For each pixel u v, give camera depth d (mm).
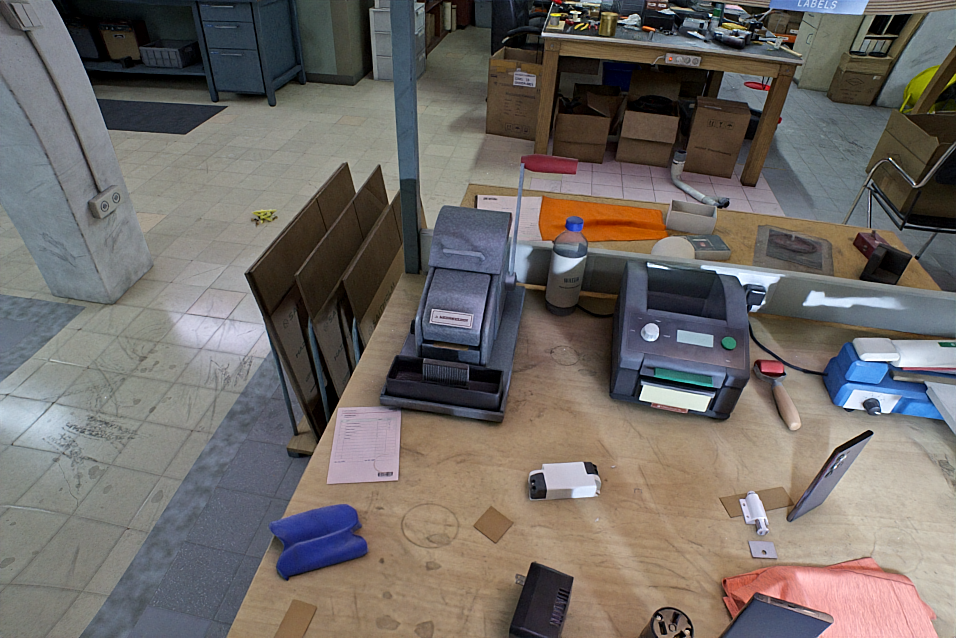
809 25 5549
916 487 852
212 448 1924
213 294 2601
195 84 5056
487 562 741
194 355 2279
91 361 2224
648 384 917
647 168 3910
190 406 2066
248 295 2605
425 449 879
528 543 764
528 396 976
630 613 694
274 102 4597
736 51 3233
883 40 5232
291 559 714
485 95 5038
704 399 908
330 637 658
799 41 5764
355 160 3833
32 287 2593
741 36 3352
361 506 798
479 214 1007
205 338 2362
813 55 5530
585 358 1059
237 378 2188
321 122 4365
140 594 1517
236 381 2174
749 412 967
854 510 817
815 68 5602
